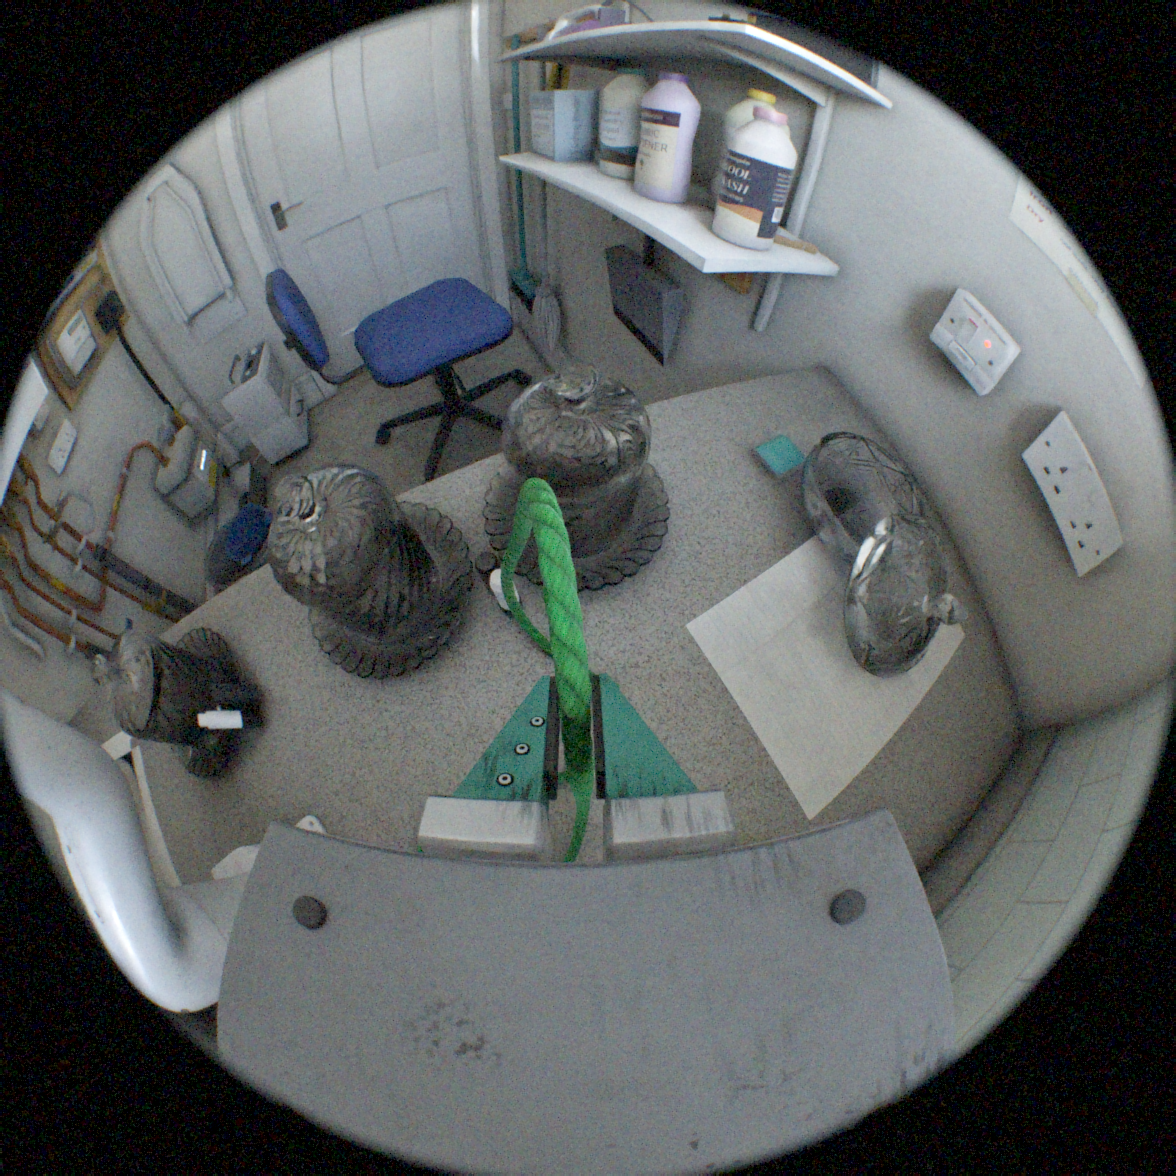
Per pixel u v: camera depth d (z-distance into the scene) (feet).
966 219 0.435
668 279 2.227
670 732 1.055
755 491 1.317
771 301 1.651
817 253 1.172
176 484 2.963
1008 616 1.073
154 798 0.834
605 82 1.185
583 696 0.329
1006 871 0.485
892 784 0.978
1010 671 1.090
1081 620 0.650
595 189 1.309
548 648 1.083
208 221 1.576
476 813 0.226
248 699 0.968
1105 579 0.495
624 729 0.302
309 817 0.911
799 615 1.170
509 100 2.062
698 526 1.265
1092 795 0.296
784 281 1.518
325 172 2.258
